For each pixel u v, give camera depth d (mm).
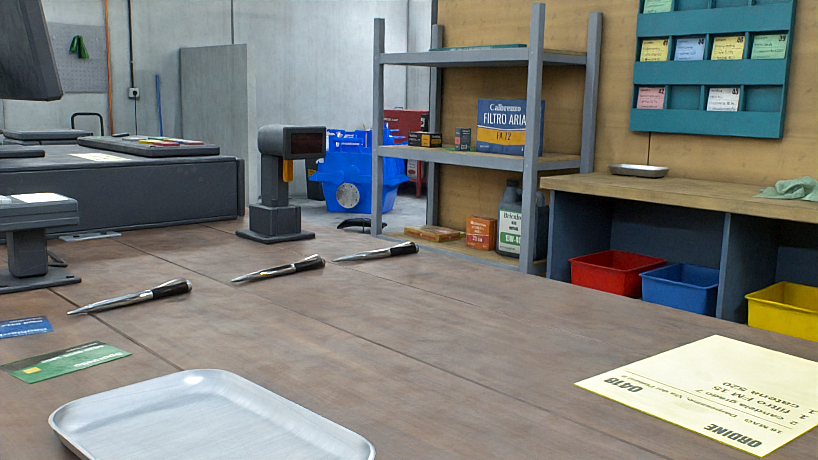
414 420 511
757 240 2319
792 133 2392
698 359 640
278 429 486
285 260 992
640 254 2757
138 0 7145
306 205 7929
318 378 583
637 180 2557
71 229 1117
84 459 431
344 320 734
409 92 9579
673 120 2650
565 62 2791
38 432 481
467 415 520
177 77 7514
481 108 3004
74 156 1228
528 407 536
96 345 647
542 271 2875
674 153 2696
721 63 2504
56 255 964
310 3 8458
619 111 2843
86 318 723
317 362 617
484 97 3335
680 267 2615
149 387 528
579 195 2723
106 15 6924
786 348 677
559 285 889
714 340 692
